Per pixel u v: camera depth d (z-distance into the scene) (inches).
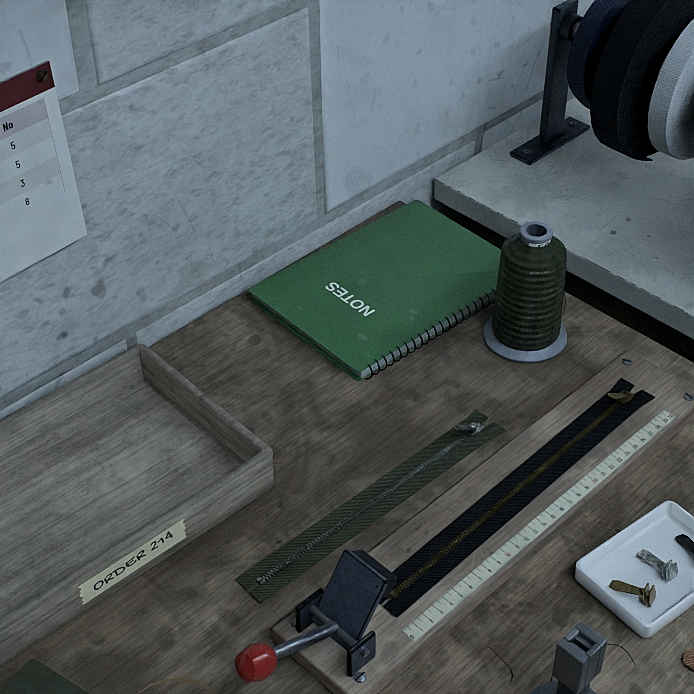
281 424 39.48
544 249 39.51
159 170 39.23
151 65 37.07
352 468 38.02
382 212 48.15
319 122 43.70
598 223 47.44
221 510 36.08
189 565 35.27
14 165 34.84
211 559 35.43
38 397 40.14
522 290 39.99
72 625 33.78
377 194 48.13
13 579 34.58
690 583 34.45
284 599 34.34
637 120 45.25
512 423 39.40
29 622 32.60
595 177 49.79
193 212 41.23
